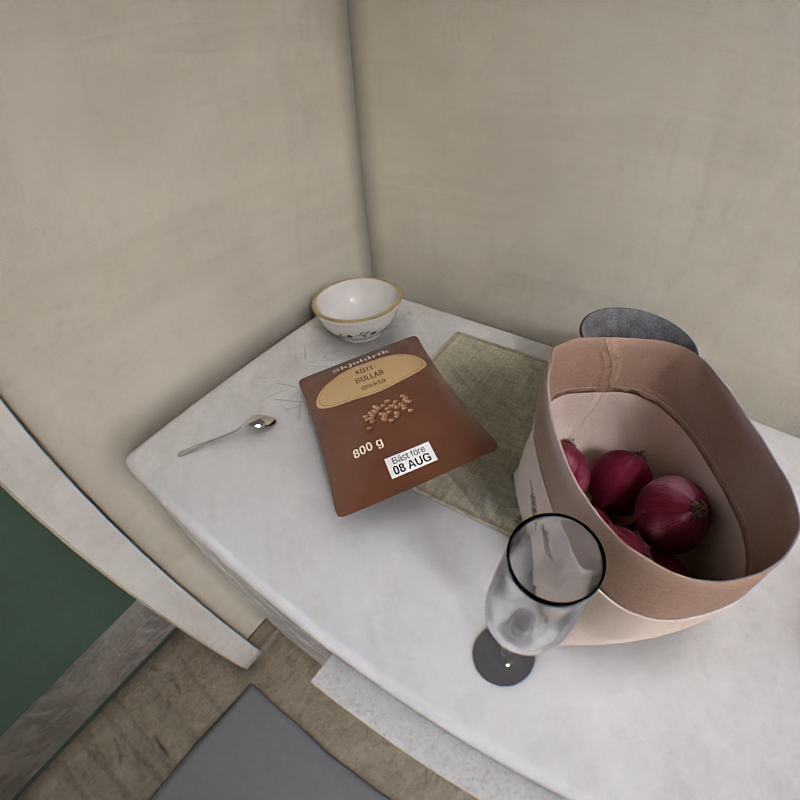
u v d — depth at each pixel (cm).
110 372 50.1
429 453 45.9
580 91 49.5
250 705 93.8
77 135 35.7
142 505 61.1
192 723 89.5
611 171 54.1
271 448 53.6
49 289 39.7
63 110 33.2
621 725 28.9
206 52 43.5
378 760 85.7
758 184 43.8
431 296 88.1
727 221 48.9
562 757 27.6
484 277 77.9
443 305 87.8
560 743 28.4
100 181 40.2
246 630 98.3
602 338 39.0
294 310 77.2
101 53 33.6
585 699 30.9
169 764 80.7
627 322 53.6
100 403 50.1
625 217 57.0
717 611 24.8
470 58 54.2
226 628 88.4
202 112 47.2
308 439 54.7
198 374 63.4
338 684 34.1
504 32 49.3
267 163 59.5
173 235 51.3
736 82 38.4
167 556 68.8
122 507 57.8
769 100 37.3
